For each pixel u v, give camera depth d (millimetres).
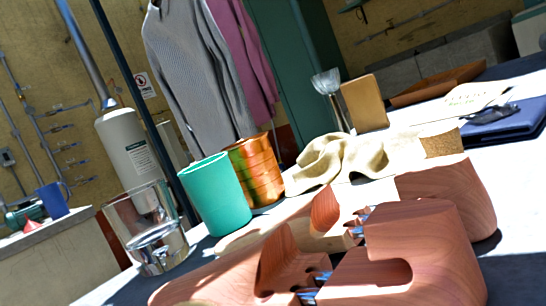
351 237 311
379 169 508
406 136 570
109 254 2559
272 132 4666
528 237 245
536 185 307
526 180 323
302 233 317
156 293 343
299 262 282
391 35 3274
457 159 254
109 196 3394
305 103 3528
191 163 3739
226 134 1491
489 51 2247
